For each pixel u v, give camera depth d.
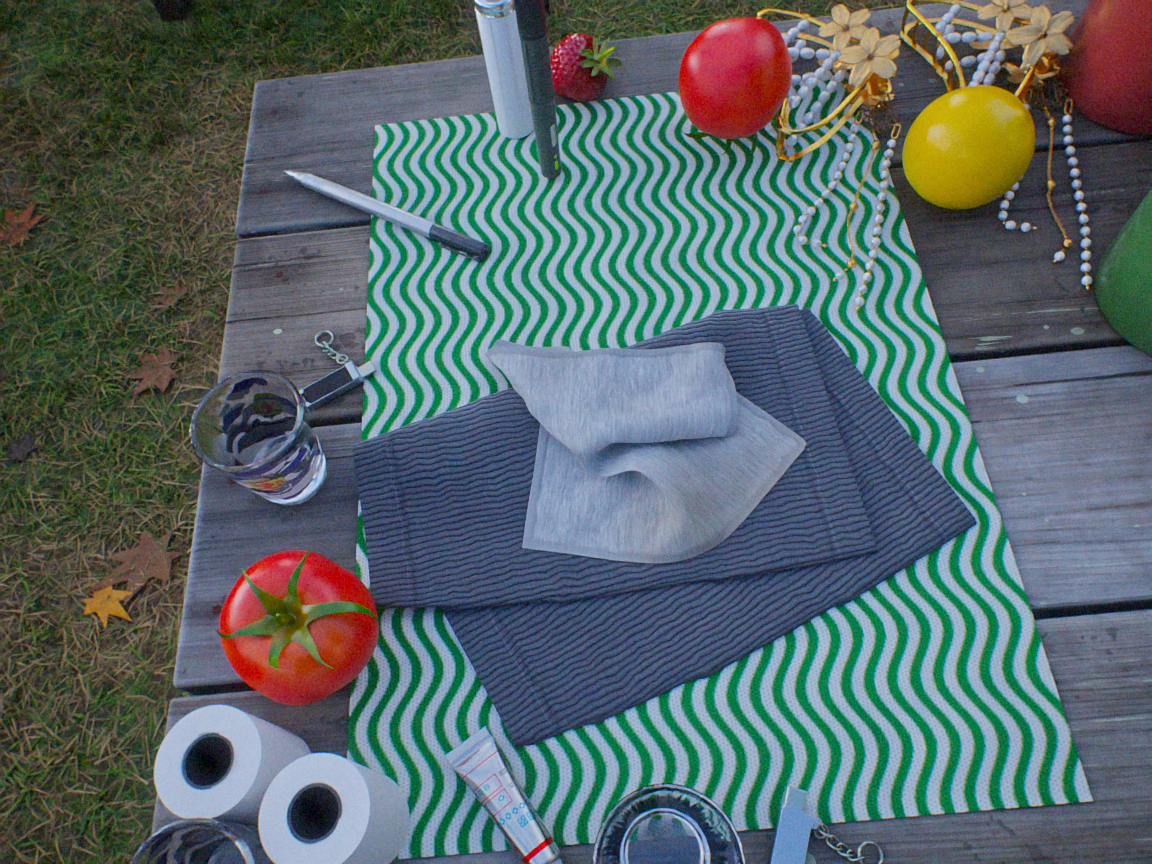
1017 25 0.534
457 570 0.393
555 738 0.362
